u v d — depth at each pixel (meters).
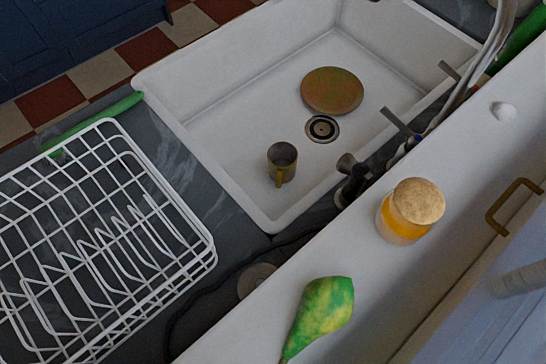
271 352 0.400
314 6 1.102
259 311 0.420
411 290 0.435
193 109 1.043
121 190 0.693
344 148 1.031
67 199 0.682
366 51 1.215
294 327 0.391
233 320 0.415
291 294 0.430
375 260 0.451
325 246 0.458
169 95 0.937
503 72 0.608
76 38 1.868
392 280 0.440
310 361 0.397
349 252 0.455
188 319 0.588
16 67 1.765
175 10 2.294
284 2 0.996
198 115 1.072
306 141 1.039
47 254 0.632
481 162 0.522
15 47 1.708
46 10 1.683
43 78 1.959
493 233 0.472
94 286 0.609
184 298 0.604
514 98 0.581
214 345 0.402
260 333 0.409
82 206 0.676
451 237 0.468
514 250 0.389
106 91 1.972
